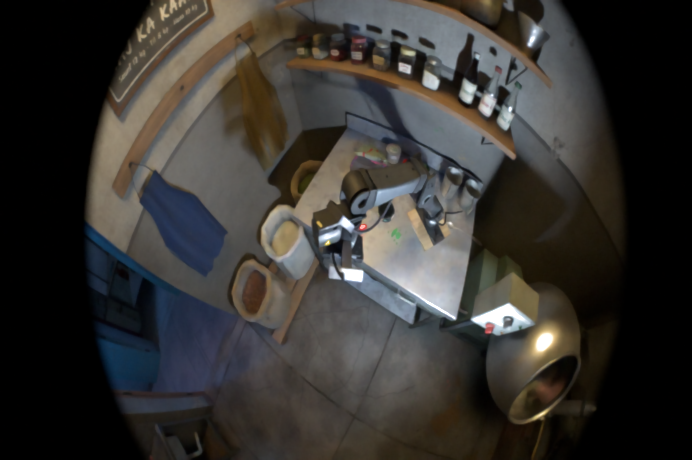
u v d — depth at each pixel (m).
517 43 0.306
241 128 0.887
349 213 0.437
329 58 0.746
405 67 0.591
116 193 0.230
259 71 0.772
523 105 0.450
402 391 1.289
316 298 1.608
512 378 0.435
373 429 1.178
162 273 0.580
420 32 0.539
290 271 1.386
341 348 1.447
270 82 0.934
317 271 1.661
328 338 1.480
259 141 1.002
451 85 0.638
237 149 0.920
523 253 0.942
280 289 1.291
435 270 0.789
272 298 1.183
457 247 0.824
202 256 0.831
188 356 1.314
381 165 0.932
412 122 0.909
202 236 0.797
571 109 0.256
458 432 1.070
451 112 0.569
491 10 0.238
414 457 1.037
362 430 1.177
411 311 1.372
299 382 1.337
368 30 0.640
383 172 0.424
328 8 0.609
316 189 0.972
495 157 0.721
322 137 1.398
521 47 0.264
